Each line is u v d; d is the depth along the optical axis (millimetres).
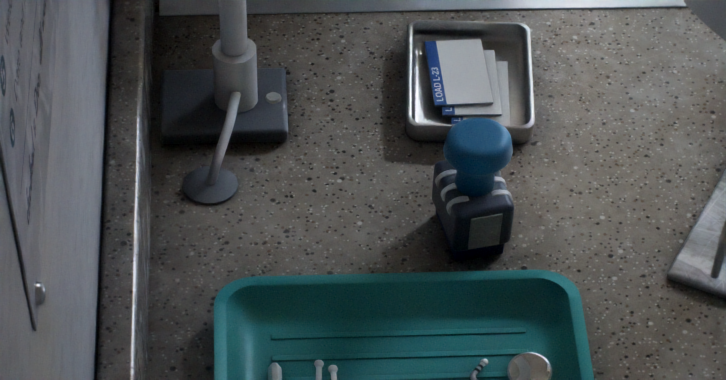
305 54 1292
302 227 1193
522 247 1186
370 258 1178
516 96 1267
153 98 1263
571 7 1326
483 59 1278
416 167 1228
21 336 713
